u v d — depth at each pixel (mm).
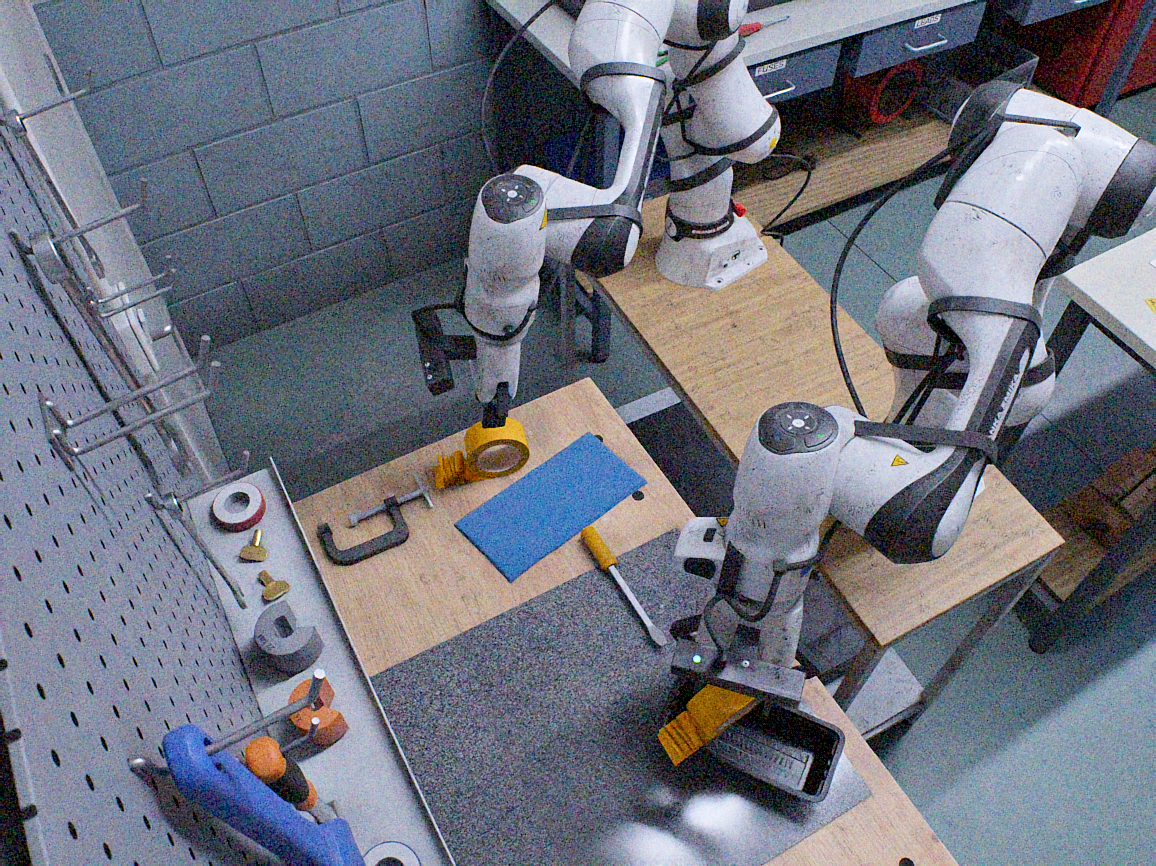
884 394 1570
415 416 2572
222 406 2604
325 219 2607
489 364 1125
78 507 450
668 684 1159
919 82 3049
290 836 451
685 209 1625
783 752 1101
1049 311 2806
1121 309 1542
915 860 1022
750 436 801
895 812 1057
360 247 2744
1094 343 2721
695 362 1620
